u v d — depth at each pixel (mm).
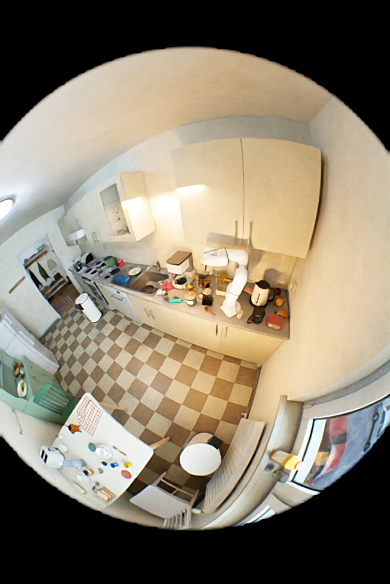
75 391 1286
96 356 1812
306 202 505
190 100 295
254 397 1150
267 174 520
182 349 1858
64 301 3136
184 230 1011
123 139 647
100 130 380
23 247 1416
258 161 491
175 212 1283
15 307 1369
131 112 316
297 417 407
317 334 490
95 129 342
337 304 374
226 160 561
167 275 1727
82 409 647
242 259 801
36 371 933
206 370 1581
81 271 2326
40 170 363
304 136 342
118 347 1948
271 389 820
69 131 213
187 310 1231
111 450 424
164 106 333
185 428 1037
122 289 1608
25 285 1617
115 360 1767
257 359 1335
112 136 528
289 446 284
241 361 1597
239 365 1561
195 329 1451
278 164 450
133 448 475
